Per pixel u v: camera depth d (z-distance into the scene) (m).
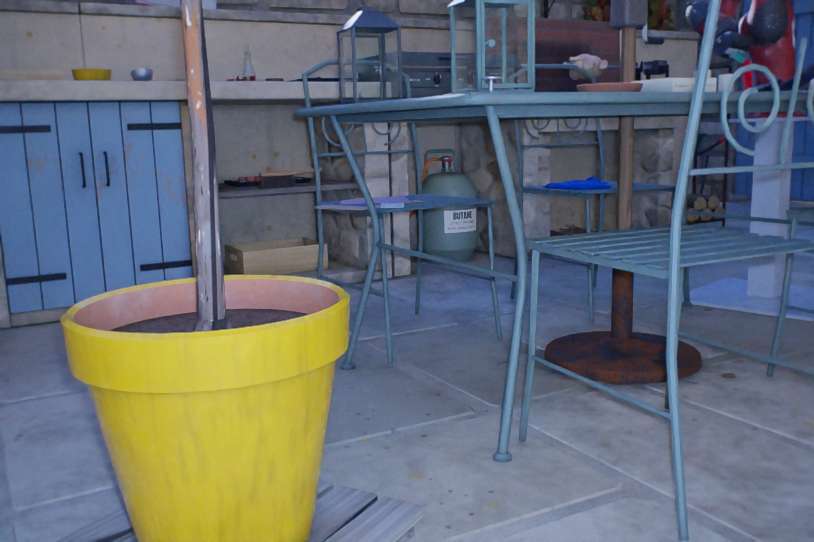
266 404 1.016
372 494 1.321
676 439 1.279
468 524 1.373
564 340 2.384
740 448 1.660
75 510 1.465
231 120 3.771
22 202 2.842
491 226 2.470
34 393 2.143
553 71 4.547
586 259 1.451
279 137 3.899
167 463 1.014
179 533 1.053
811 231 4.783
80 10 3.375
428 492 1.497
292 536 1.123
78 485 1.570
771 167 1.278
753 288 3.007
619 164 2.193
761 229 2.954
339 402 2.006
